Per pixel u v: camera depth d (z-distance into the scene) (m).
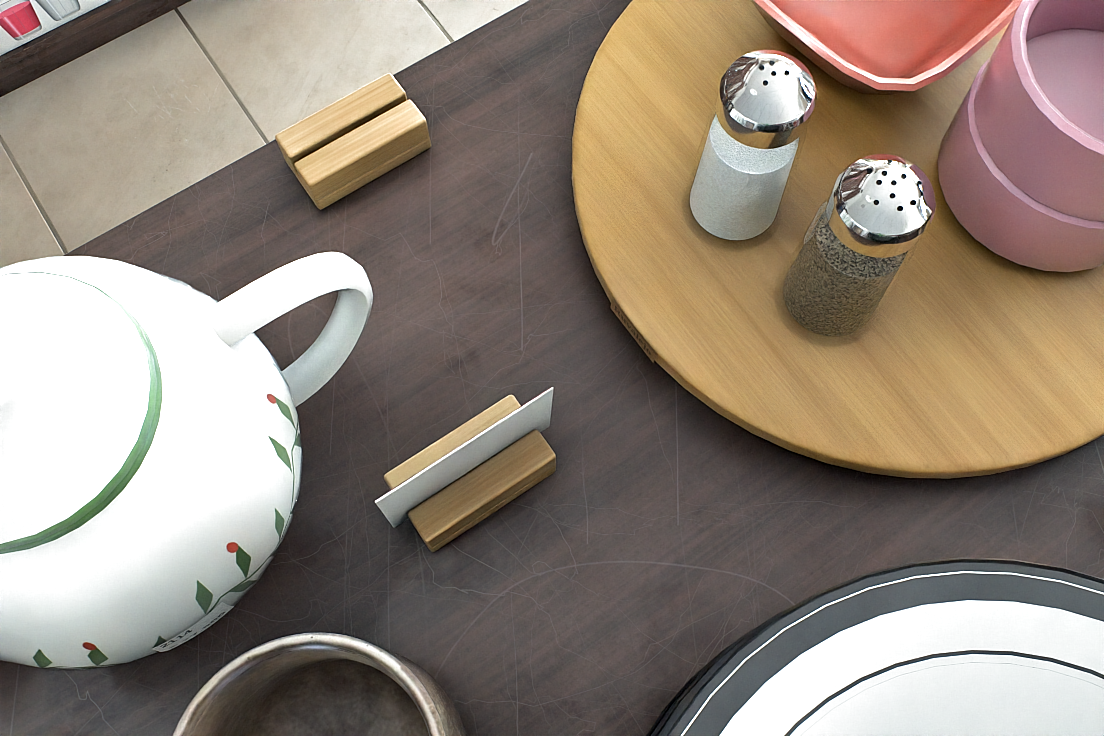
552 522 0.403
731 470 0.410
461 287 0.440
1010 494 0.406
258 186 0.459
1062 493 0.406
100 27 1.887
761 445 0.414
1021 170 0.360
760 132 0.343
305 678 0.362
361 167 0.445
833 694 0.279
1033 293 0.406
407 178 0.460
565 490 0.407
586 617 0.389
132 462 0.290
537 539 0.400
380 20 1.942
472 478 0.387
